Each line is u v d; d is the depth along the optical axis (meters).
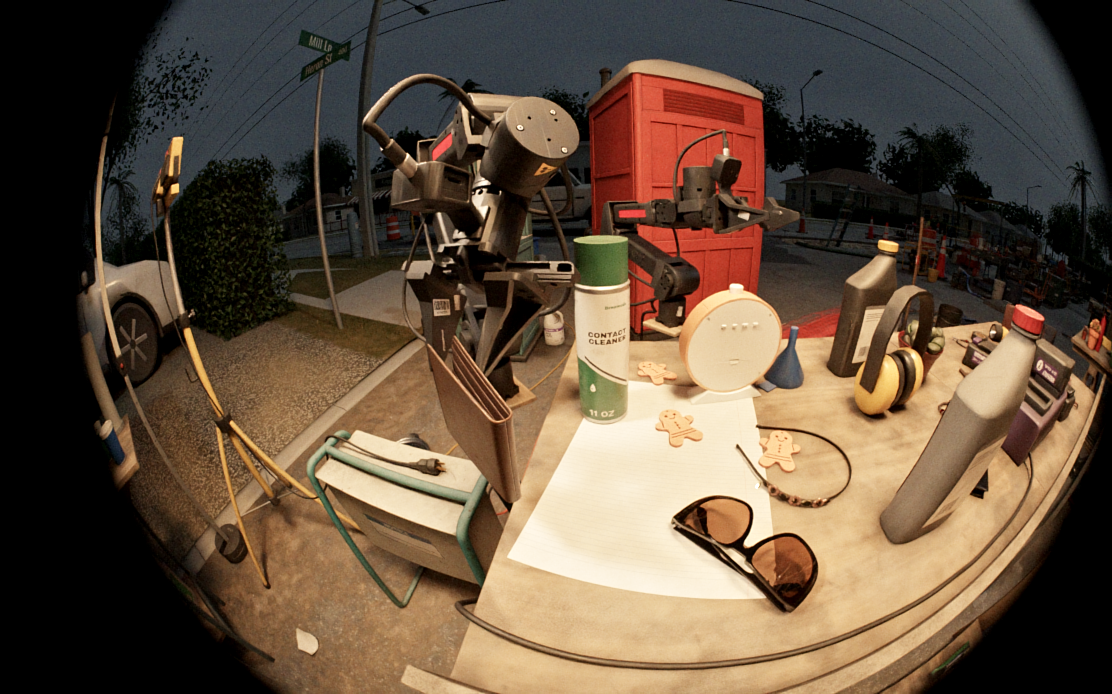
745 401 0.437
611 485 0.309
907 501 0.157
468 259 0.238
